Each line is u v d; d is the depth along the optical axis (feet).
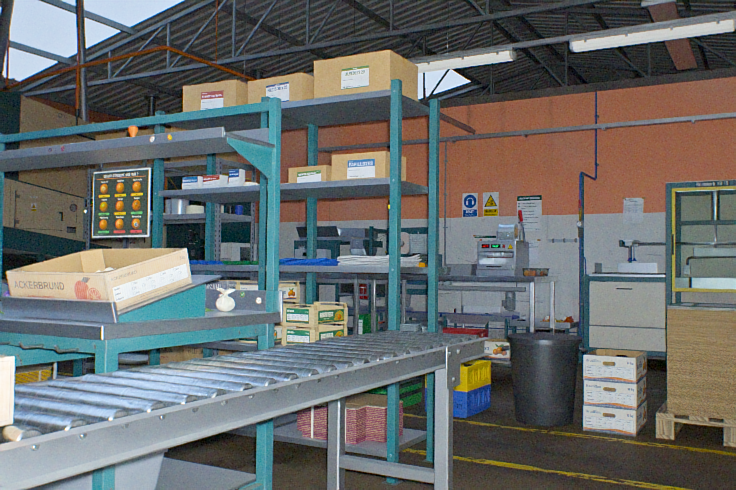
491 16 32.489
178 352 19.311
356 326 21.260
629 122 26.064
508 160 28.610
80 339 6.101
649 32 18.952
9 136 10.200
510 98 28.652
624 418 13.682
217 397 4.713
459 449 12.483
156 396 4.638
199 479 7.768
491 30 47.651
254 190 11.834
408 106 11.373
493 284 28.747
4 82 48.121
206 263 12.779
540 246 27.875
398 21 48.684
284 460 11.644
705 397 13.136
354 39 35.960
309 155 12.978
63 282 6.244
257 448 7.831
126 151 8.263
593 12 44.401
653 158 25.978
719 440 13.366
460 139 29.266
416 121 30.636
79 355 7.575
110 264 7.338
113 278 6.045
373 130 31.641
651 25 19.070
